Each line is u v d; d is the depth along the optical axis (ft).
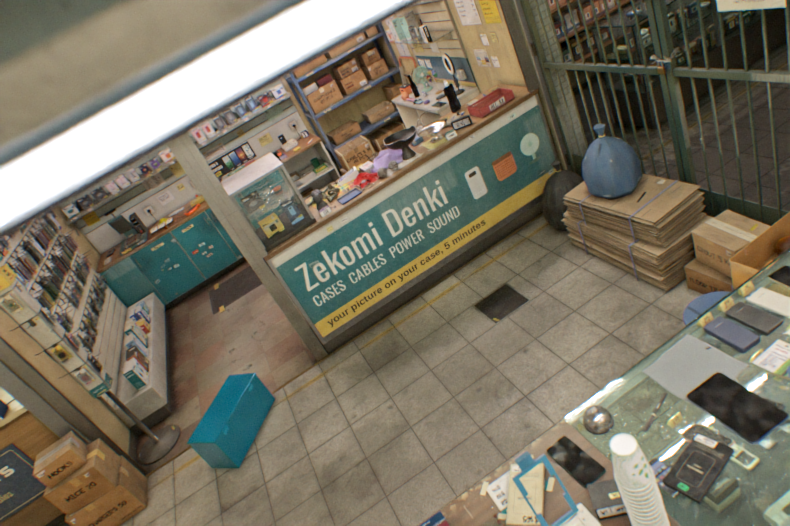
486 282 12.608
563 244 12.512
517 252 13.035
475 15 13.368
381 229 12.455
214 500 10.650
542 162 13.525
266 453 11.112
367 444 10.146
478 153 12.748
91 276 17.031
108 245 19.287
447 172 12.607
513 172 13.297
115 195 18.050
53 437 11.235
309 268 12.103
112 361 14.730
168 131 3.178
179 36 1.245
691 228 9.808
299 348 13.712
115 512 11.065
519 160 13.247
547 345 10.220
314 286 12.297
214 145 19.507
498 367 10.306
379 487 9.238
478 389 10.076
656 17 8.815
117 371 14.646
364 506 9.053
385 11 3.418
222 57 1.363
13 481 11.197
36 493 11.470
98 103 2.197
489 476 5.086
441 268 13.464
